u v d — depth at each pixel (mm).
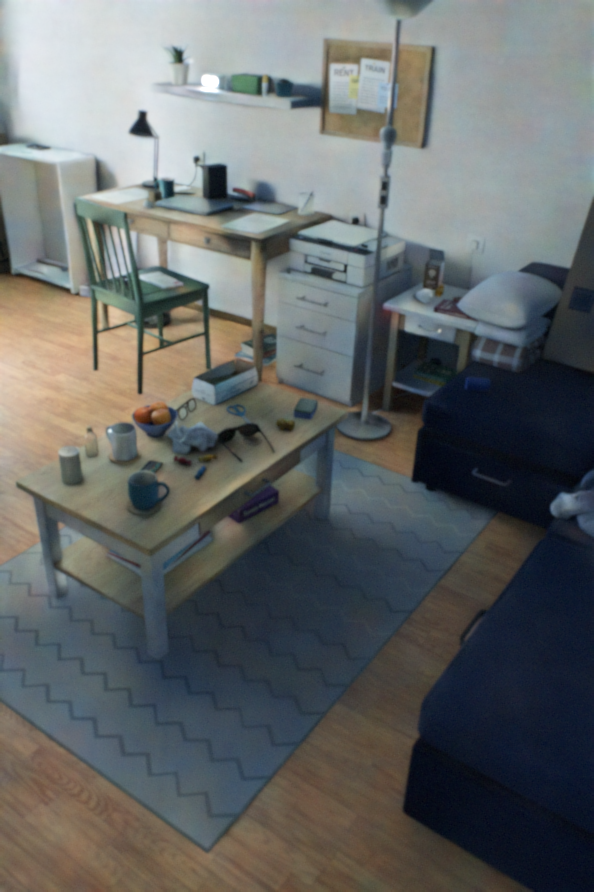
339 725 2175
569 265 3454
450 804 1776
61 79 4753
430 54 3414
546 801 1596
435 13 3355
